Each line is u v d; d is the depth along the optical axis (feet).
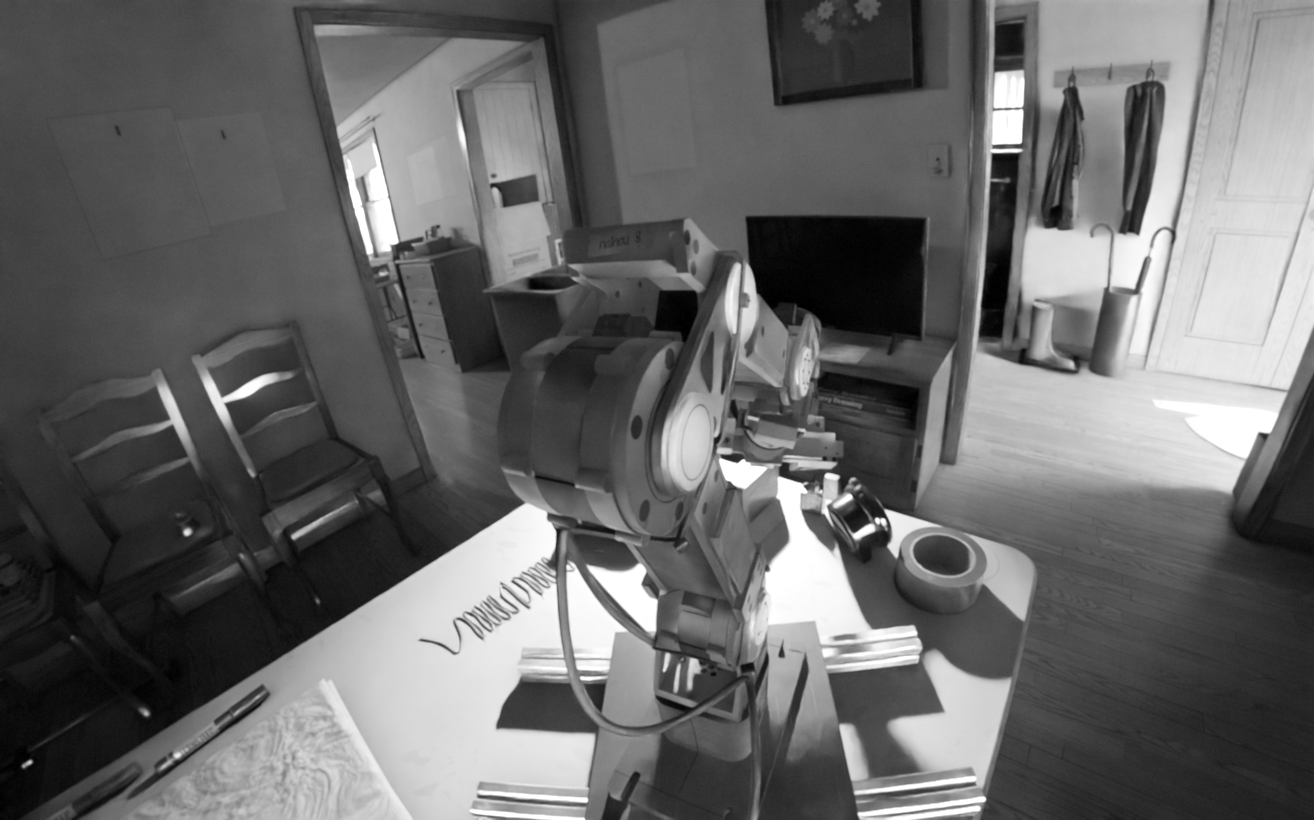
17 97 3.475
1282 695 2.867
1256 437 4.580
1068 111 7.322
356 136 15.310
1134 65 6.615
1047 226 8.442
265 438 5.962
